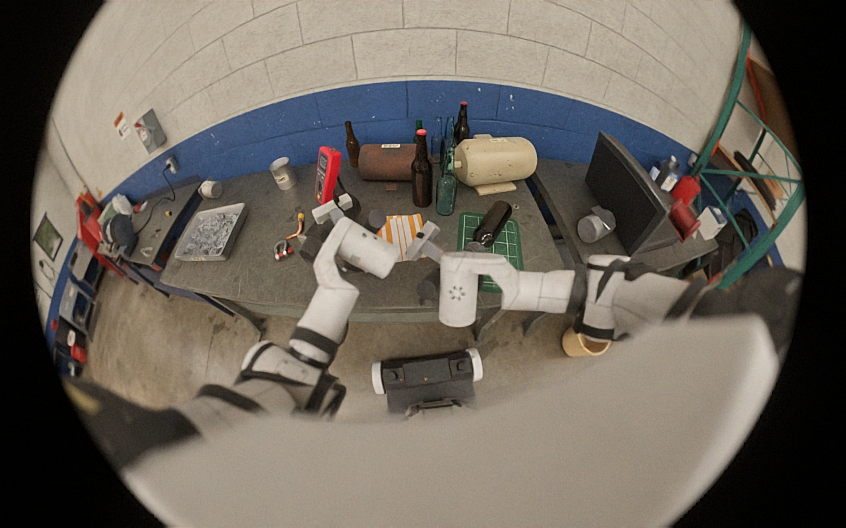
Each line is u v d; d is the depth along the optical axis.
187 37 0.345
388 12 0.540
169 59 0.370
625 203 0.603
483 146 0.726
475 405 0.872
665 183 0.848
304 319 0.282
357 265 0.382
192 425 0.053
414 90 0.808
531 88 0.771
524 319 1.311
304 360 0.247
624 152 0.578
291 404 0.175
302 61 0.650
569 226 0.736
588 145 0.971
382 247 0.374
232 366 1.035
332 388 0.216
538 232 0.722
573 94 0.757
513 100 0.828
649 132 0.807
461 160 0.781
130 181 0.807
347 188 0.886
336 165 0.722
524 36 0.589
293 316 1.114
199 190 0.843
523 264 0.644
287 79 0.698
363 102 0.837
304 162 1.054
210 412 0.080
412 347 1.237
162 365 0.823
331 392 0.212
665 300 0.124
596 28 0.468
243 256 0.673
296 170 1.001
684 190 0.781
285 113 0.823
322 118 0.874
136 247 0.662
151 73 0.353
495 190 0.841
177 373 0.843
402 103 0.853
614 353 0.052
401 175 0.831
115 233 0.451
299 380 0.207
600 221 0.621
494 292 0.589
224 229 0.737
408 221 0.757
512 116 0.892
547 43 0.593
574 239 0.697
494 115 0.894
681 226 0.650
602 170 0.716
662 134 0.785
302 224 0.767
